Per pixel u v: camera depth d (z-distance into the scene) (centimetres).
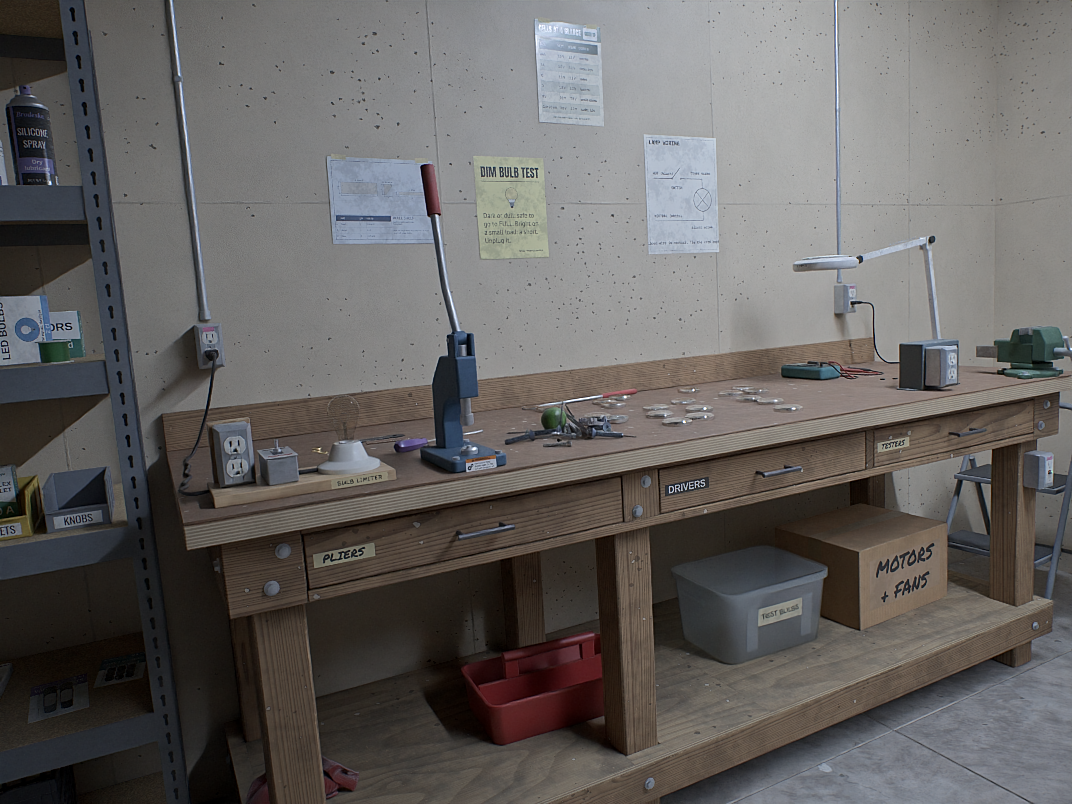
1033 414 222.0
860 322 287.1
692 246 248.6
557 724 181.2
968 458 297.0
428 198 146.7
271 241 190.2
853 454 188.6
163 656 144.2
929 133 295.2
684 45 240.4
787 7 257.8
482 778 164.8
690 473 166.0
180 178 179.7
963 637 216.1
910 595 234.0
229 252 186.0
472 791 160.5
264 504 124.7
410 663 217.1
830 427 177.1
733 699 190.4
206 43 179.6
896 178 289.1
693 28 241.3
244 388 190.4
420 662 218.5
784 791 185.3
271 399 193.6
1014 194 310.0
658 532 252.9
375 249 202.1
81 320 160.9
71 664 167.4
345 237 198.1
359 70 196.1
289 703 134.7
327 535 131.3
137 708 146.4
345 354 201.0
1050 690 222.3
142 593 141.6
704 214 249.6
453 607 221.7
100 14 169.5
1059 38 288.4
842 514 256.0
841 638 219.5
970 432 202.9
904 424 196.4
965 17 298.7
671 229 244.2
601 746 173.9
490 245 216.6
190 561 188.3
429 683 208.1
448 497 135.4
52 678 161.2
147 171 176.5
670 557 256.1
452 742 179.1
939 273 305.1
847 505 292.9
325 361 198.8
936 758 194.2
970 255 312.8
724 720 181.3
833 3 267.0
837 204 275.7
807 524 247.6
